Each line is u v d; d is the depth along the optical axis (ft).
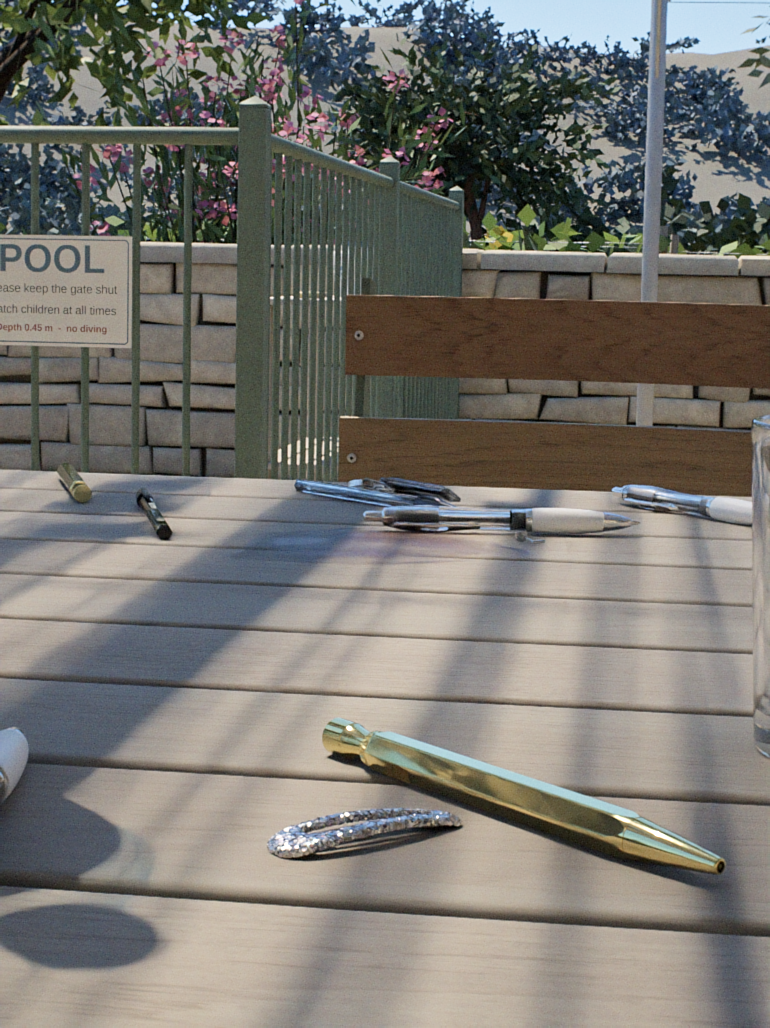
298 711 1.865
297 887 1.334
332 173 13.733
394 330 5.161
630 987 1.158
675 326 5.042
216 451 23.345
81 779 1.601
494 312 5.132
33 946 1.206
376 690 1.967
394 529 3.184
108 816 1.495
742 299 22.235
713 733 1.810
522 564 2.833
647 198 16.221
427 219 19.418
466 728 1.810
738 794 1.602
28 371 23.553
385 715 1.856
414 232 18.451
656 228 16.241
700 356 5.030
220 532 3.103
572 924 1.298
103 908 1.281
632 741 1.773
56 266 11.307
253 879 1.350
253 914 1.276
